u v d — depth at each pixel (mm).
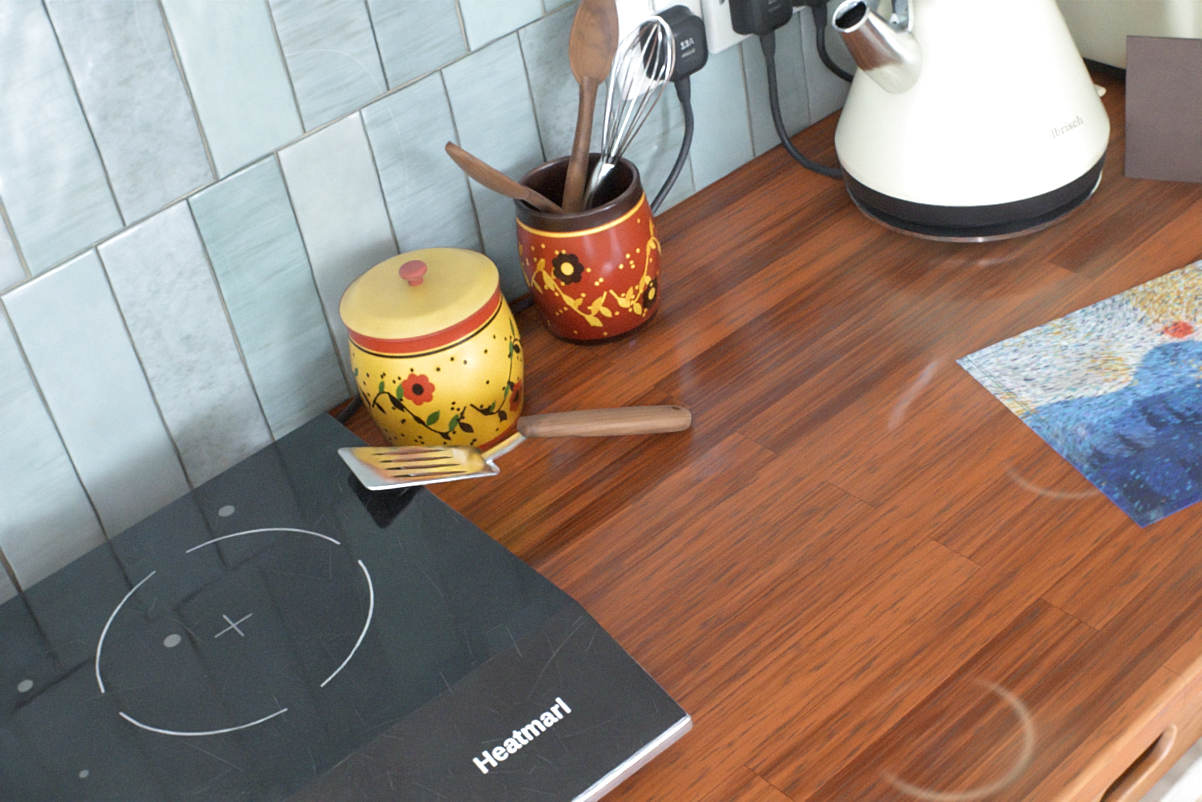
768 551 959
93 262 974
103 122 943
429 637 851
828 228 1235
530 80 1149
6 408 971
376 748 795
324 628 869
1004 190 1141
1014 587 902
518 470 1058
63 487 1020
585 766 795
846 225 1234
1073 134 1148
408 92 1083
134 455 1048
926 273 1165
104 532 1057
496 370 1048
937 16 1116
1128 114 1193
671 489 1018
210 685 847
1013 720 826
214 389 1071
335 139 1060
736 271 1207
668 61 1182
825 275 1184
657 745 809
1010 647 867
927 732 829
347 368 1140
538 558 986
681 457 1042
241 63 990
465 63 1105
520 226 1122
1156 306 1087
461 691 818
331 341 1121
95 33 917
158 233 998
